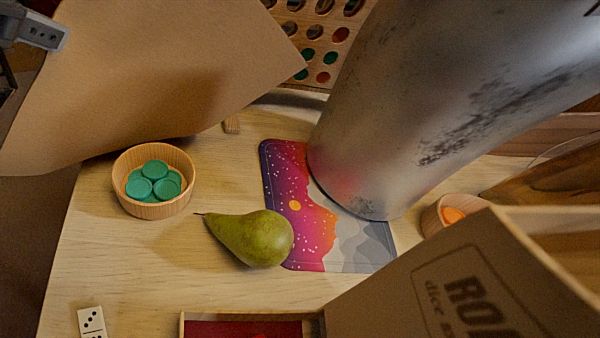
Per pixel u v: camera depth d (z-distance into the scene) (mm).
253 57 232
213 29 203
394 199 257
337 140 270
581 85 148
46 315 277
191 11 186
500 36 140
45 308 280
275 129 388
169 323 269
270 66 243
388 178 240
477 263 89
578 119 304
